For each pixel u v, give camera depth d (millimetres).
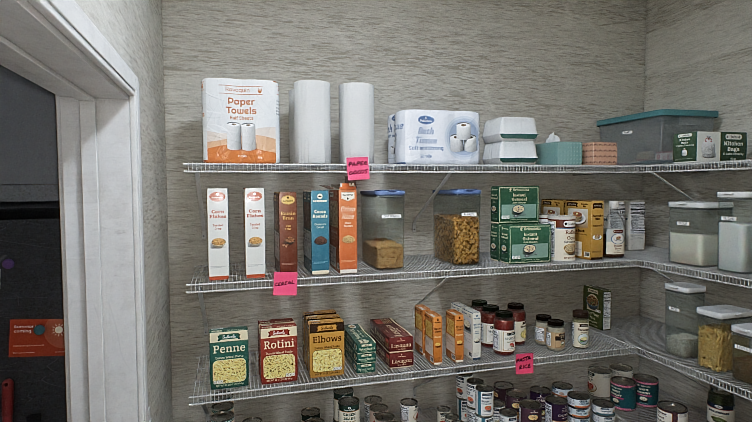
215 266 1645
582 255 2081
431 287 2267
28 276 1457
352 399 1843
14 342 1454
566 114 2417
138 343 1246
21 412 1469
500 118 1945
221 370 1668
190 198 1971
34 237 1457
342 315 2161
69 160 1178
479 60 2280
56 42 729
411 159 1861
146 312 1412
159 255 1700
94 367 1203
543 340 2093
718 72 2156
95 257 1193
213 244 1639
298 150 1729
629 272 2560
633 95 2516
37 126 1428
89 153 1179
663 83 2424
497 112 2317
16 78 1409
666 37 2403
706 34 2206
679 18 2334
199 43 1954
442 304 2286
